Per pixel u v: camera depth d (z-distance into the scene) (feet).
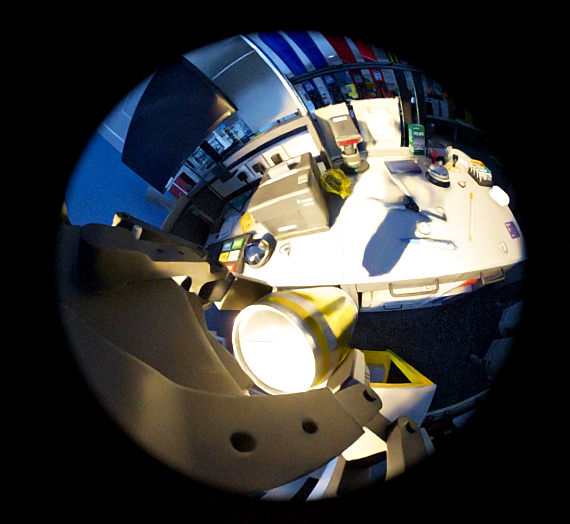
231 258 1.324
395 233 0.760
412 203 0.735
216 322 3.497
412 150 0.848
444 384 1.039
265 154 1.439
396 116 0.599
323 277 0.895
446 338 1.573
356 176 1.129
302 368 0.174
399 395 0.522
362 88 0.938
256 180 1.919
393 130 0.784
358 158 1.014
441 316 1.861
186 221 1.742
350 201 1.038
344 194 1.033
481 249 0.343
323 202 0.938
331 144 1.245
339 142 0.815
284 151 1.387
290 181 0.801
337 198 1.127
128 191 1.405
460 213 0.496
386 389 0.603
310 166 0.813
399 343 2.204
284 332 0.198
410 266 0.642
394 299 1.681
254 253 1.099
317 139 0.946
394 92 4.117
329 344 0.185
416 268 0.617
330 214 1.081
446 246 0.516
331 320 0.214
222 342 2.835
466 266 0.412
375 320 2.713
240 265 1.261
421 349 1.851
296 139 1.237
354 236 0.903
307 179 0.716
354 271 0.811
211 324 3.339
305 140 1.237
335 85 1.044
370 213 0.908
